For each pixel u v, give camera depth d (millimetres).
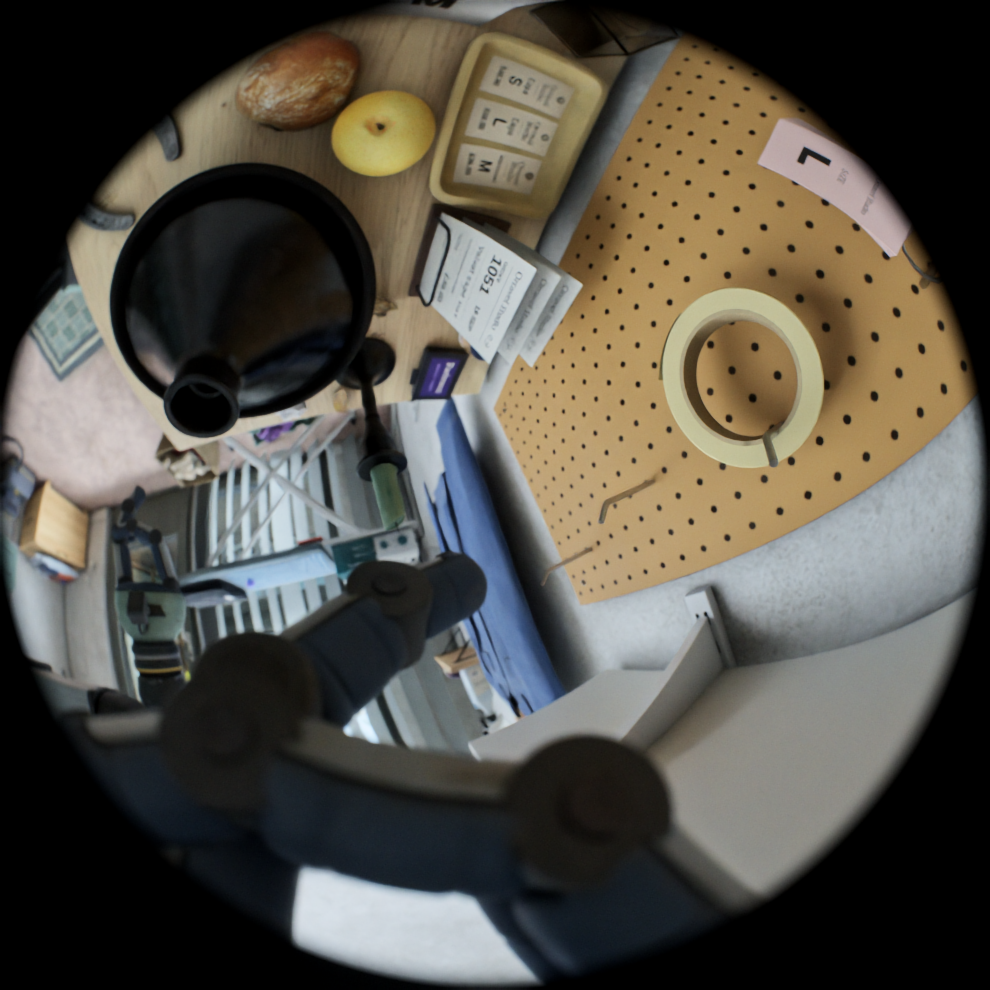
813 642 116
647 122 95
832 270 58
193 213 72
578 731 212
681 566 224
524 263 192
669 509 230
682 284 161
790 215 62
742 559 183
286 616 1164
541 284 216
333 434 1449
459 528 679
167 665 130
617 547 297
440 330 375
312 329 214
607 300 232
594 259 225
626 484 271
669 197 131
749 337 131
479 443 623
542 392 361
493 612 527
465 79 76
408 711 1202
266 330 167
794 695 91
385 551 1053
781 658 142
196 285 105
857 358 66
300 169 119
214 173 58
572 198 230
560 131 146
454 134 138
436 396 477
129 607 100
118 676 541
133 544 978
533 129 143
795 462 123
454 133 137
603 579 326
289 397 310
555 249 287
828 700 62
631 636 317
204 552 1098
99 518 833
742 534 168
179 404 130
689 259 146
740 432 158
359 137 90
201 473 1072
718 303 113
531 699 475
